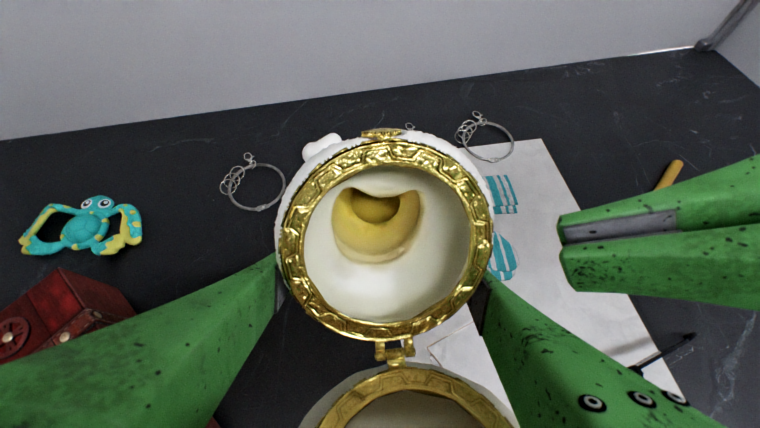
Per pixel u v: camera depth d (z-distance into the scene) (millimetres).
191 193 520
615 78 662
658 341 413
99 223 484
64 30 457
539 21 592
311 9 499
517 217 501
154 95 562
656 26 652
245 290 100
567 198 518
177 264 461
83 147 567
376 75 616
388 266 144
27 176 536
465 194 115
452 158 112
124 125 593
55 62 488
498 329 109
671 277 79
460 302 126
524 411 86
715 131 591
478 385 133
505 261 460
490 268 456
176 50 509
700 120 605
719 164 554
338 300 137
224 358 86
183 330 77
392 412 156
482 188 118
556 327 95
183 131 586
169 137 579
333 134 141
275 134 583
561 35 625
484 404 117
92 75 514
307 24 516
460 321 424
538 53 649
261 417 371
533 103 625
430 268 143
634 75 667
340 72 596
